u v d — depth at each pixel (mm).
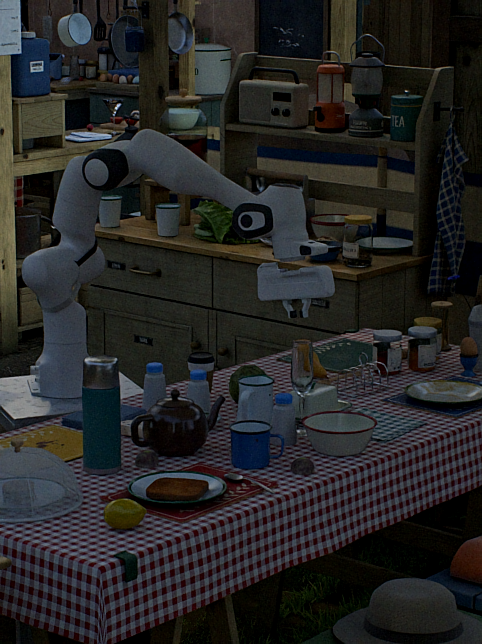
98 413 3680
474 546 3949
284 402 3906
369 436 3849
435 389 4340
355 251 5231
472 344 4479
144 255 5718
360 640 3579
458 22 5547
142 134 4363
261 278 4335
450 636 3570
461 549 3955
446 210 5342
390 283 5310
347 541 3741
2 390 4682
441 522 5135
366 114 5481
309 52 9367
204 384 4106
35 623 3308
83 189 4459
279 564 3586
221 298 5532
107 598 3210
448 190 5338
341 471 3745
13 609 3346
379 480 3827
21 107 7681
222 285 5520
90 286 5907
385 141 5407
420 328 4552
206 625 4828
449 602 3580
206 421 3857
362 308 5219
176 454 3828
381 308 5293
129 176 4410
